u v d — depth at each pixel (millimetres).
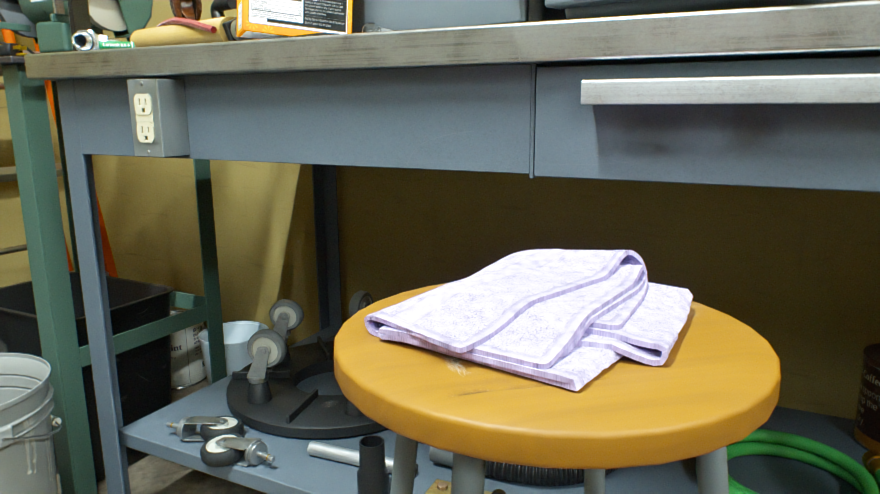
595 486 689
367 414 431
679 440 374
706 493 476
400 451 620
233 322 1916
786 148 612
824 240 1263
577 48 660
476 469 424
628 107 670
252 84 896
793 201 1275
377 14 954
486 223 1581
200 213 1507
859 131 584
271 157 905
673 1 654
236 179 1920
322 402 1285
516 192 1531
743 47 593
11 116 1154
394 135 810
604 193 1439
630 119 671
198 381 1924
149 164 2075
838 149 594
